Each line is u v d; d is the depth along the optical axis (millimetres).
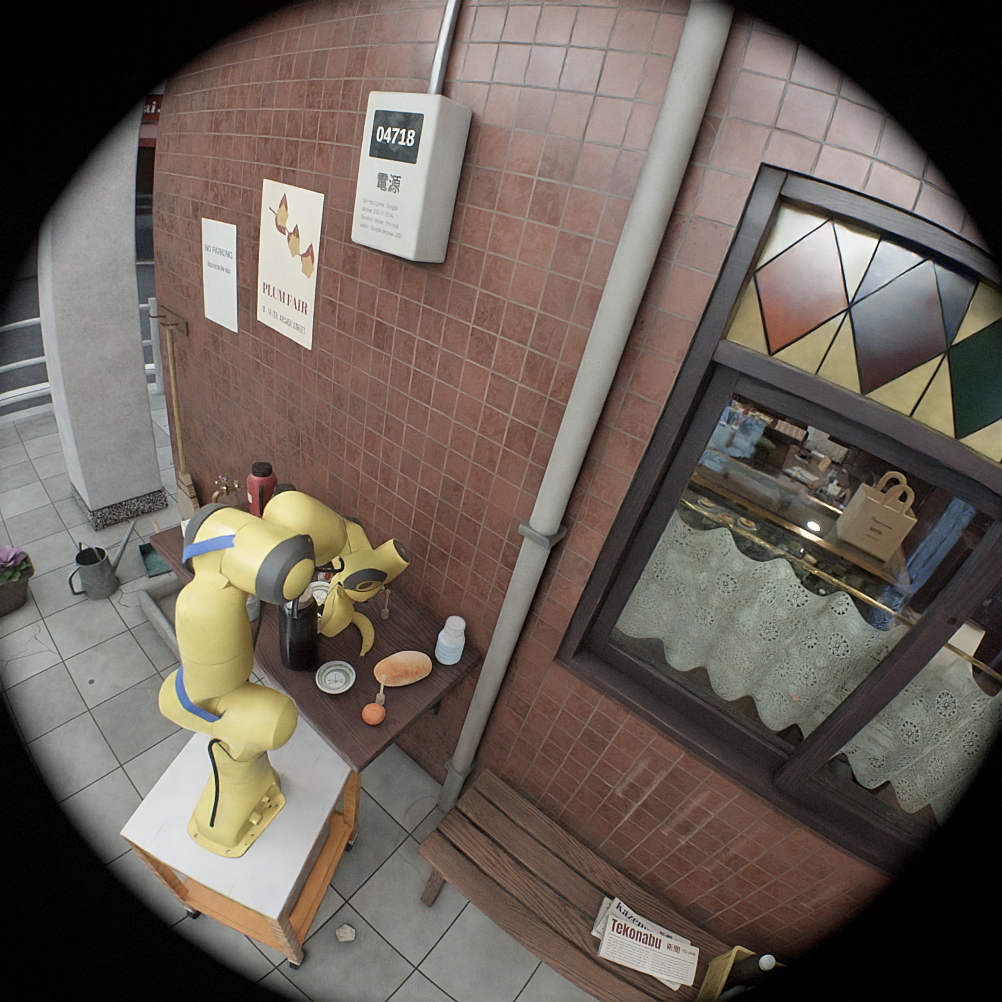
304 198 1166
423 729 1681
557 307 881
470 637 1349
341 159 1056
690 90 579
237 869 838
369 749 1035
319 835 962
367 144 881
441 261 978
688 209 701
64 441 2228
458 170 885
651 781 1132
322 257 1197
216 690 699
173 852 820
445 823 1280
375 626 1333
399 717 1120
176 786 933
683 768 1062
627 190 741
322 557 848
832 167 572
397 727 1097
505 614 1124
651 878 1255
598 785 1248
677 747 1054
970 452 595
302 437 1514
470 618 1321
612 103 703
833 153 564
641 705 1099
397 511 1353
